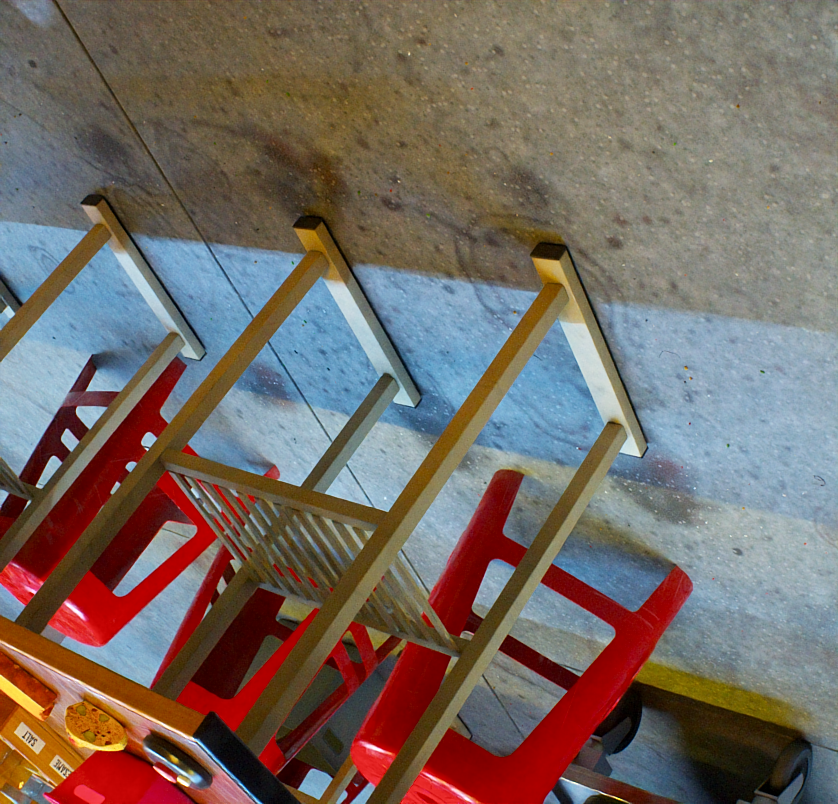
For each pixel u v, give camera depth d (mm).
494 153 1544
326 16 1514
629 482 1936
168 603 3809
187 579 3516
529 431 1981
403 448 2245
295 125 1712
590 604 2007
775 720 2271
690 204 1430
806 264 1399
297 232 1856
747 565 1932
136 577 3787
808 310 1452
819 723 2190
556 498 2091
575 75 1376
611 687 1990
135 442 2416
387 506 2458
